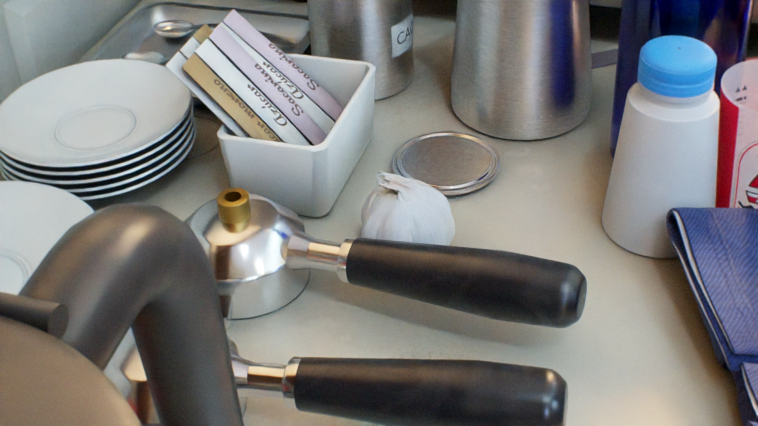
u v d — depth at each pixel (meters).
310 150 0.595
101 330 0.224
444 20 0.822
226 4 0.858
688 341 0.537
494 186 0.648
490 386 0.449
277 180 0.615
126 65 0.699
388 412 0.460
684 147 0.554
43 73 0.761
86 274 0.227
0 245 0.577
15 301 0.201
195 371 0.281
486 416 0.448
